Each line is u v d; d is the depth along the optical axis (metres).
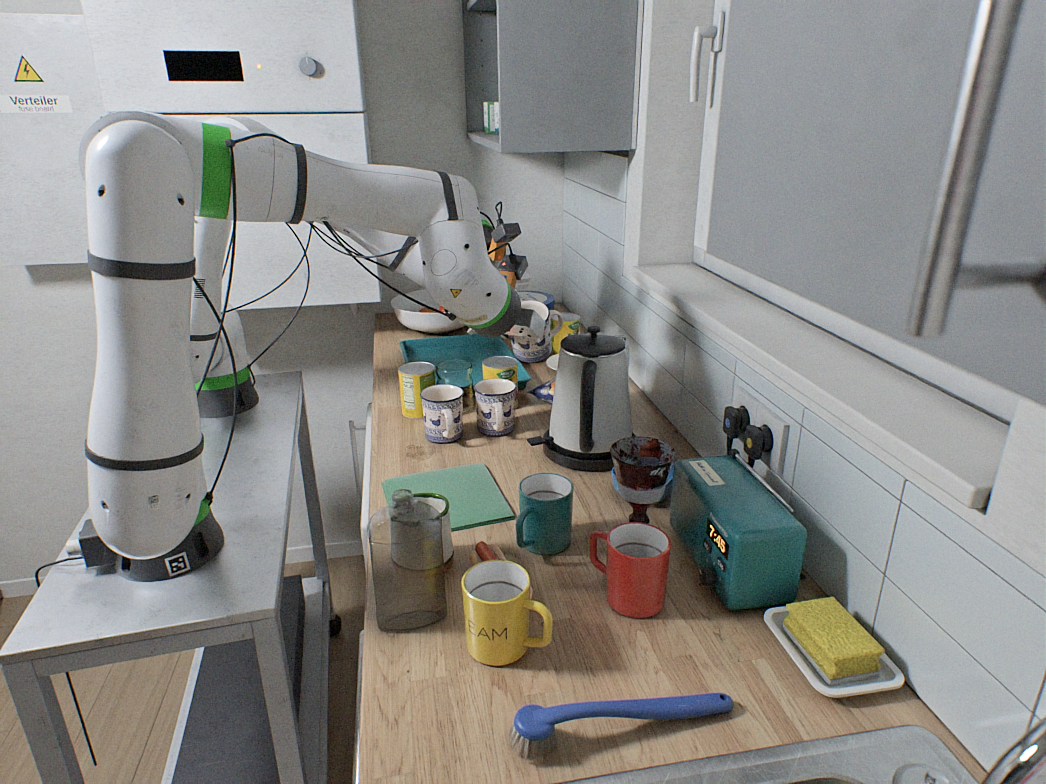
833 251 0.357
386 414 1.505
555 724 0.755
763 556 0.877
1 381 2.104
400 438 1.397
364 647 0.864
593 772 0.702
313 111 1.691
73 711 1.912
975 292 0.272
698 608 0.923
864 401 0.862
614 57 1.455
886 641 0.831
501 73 1.427
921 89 0.292
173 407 0.824
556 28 1.415
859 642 0.803
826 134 0.355
